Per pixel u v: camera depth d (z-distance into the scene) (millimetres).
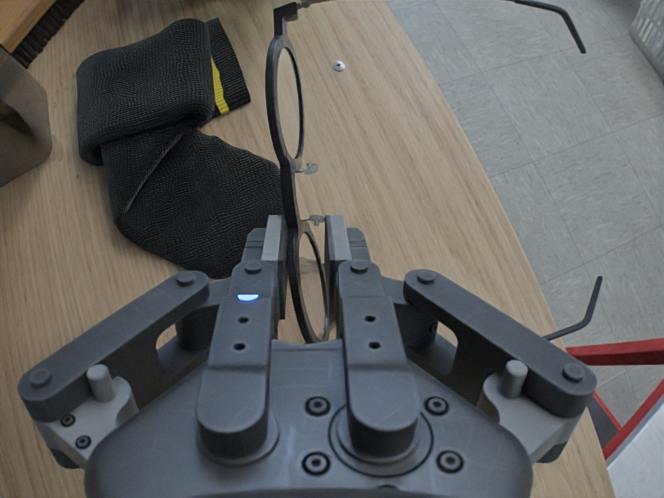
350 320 98
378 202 290
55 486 262
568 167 1141
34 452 268
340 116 306
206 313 120
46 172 316
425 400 85
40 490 262
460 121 1191
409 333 125
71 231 302
